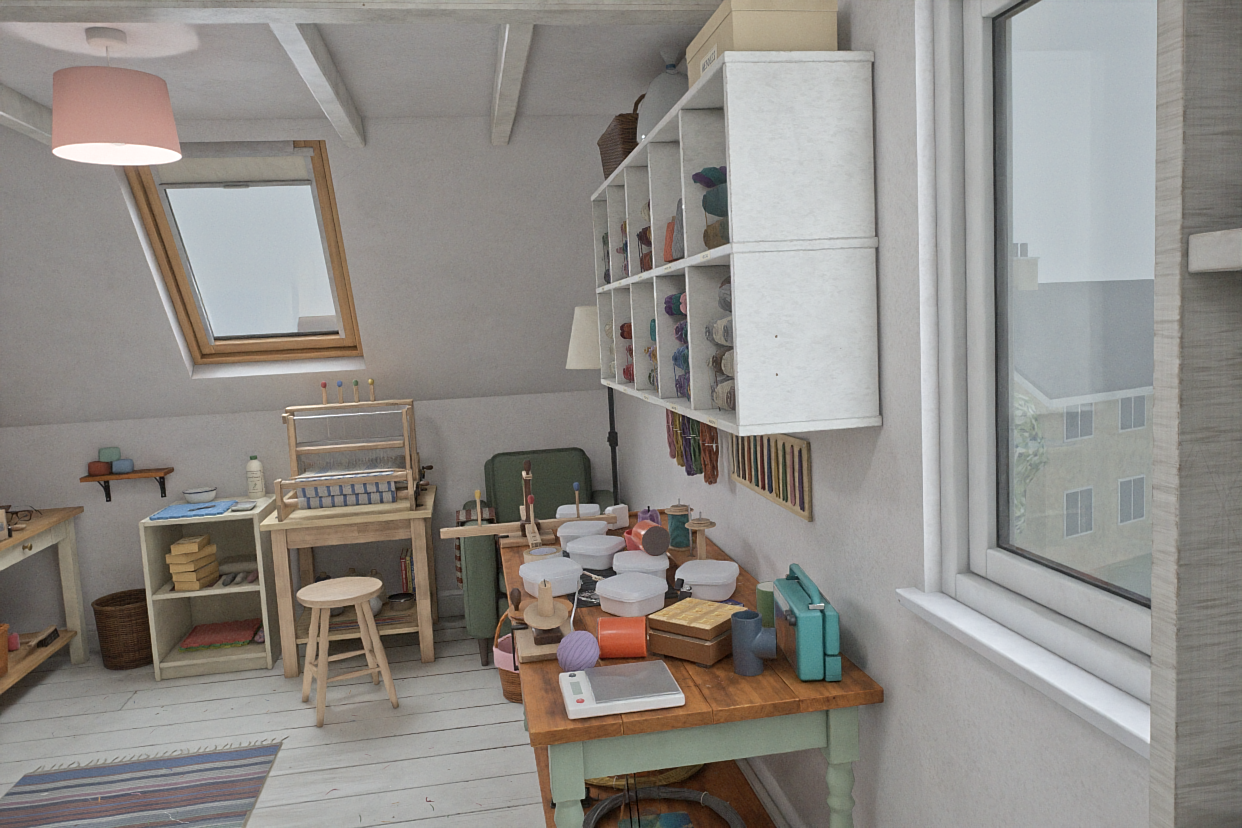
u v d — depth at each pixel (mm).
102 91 2243
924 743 1562
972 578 1448
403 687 3696
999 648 1261
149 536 3884
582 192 3791
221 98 3038
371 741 3217
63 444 4228
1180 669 506
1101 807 1114
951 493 1474
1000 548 1418
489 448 4567
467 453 4551
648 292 2533
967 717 1414
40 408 4134
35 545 3809
